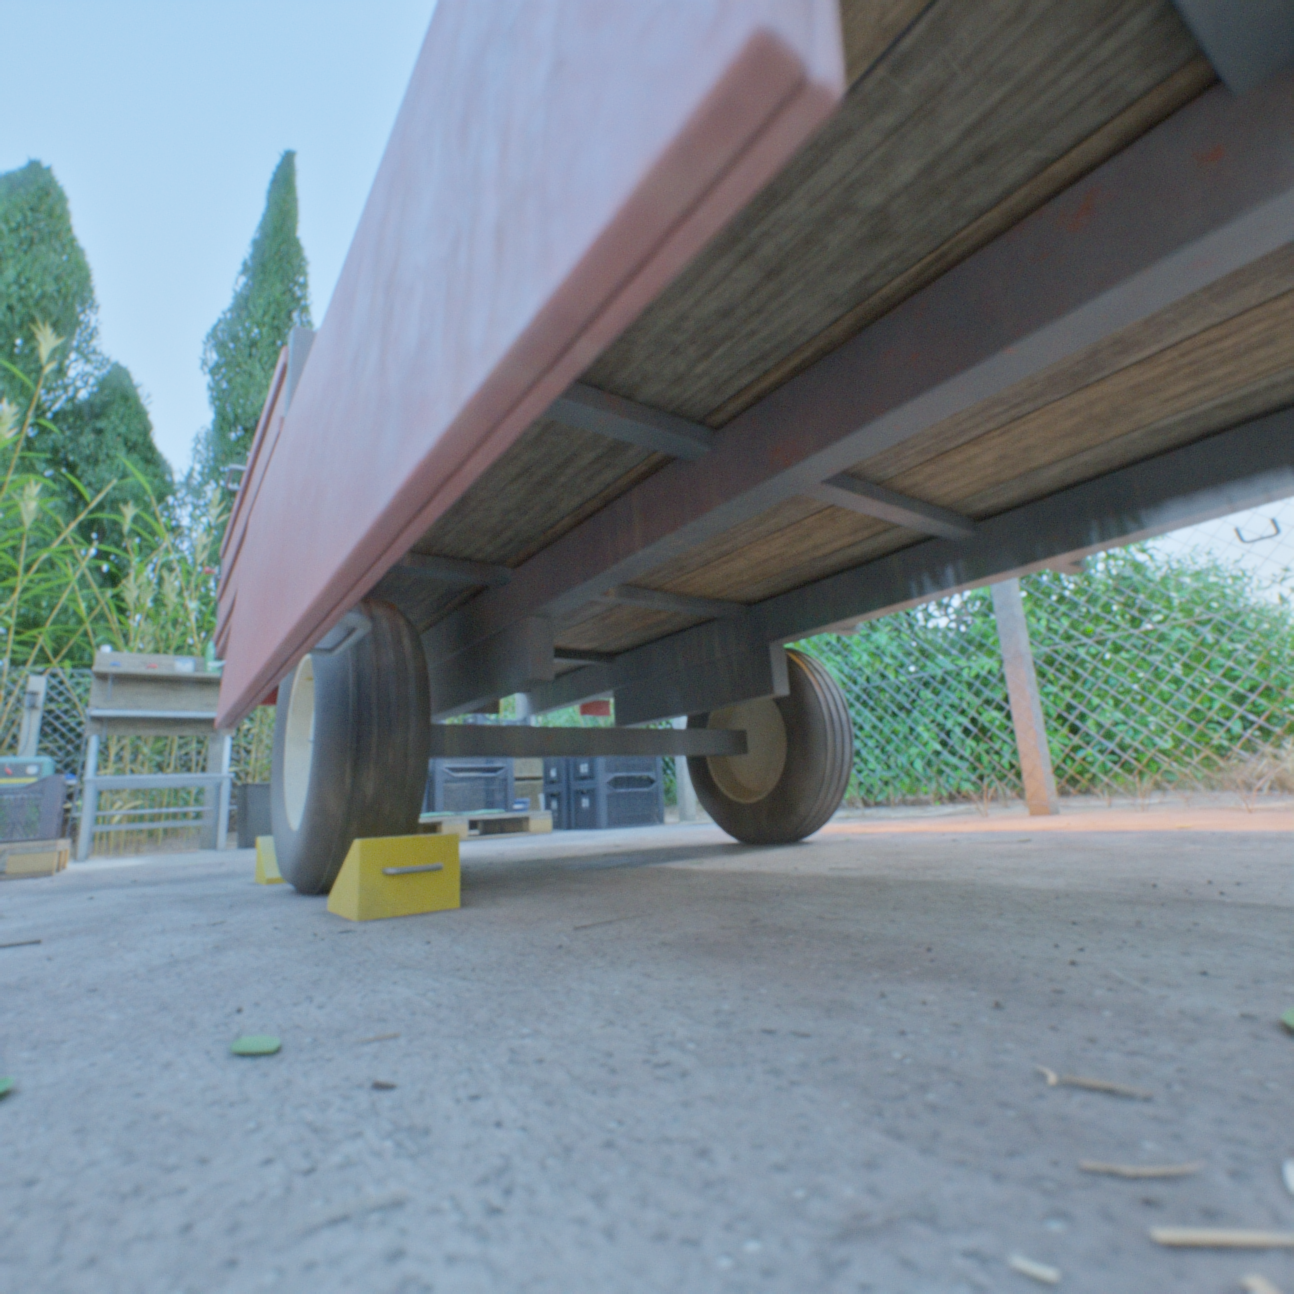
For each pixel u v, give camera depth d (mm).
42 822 3230
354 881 1070
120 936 1044
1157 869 1100
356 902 1051
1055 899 874
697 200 200
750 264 729
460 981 625
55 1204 292
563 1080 383
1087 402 1035
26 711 4778
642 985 575
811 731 2089
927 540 1575
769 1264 226
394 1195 272
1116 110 588
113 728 5038
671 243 212
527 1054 426
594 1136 316
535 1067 404
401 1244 247
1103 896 877
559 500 1263
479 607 1725
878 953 640
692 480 1070
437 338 348
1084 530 1285
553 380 275
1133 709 6122
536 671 1489
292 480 788
